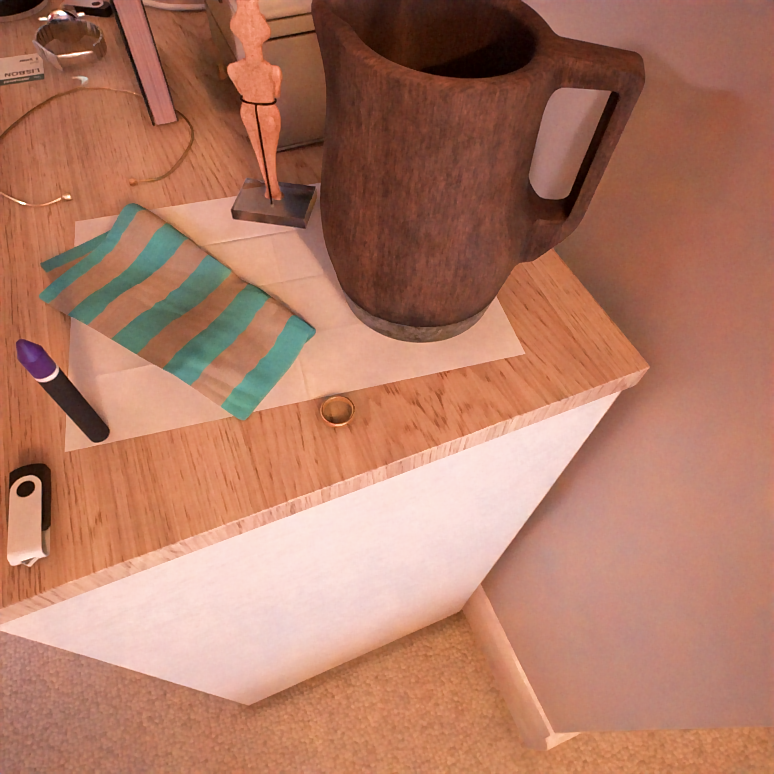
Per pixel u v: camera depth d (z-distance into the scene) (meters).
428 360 0.366
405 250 0.294
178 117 0.517
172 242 0.410
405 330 0.357
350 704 0.995
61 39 0.579
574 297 0.397
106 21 0.616
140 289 0.386
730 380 0.338
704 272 0.331
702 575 0.418
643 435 0.432
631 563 0.504
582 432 0.443
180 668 0.562
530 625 0.805
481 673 1.024
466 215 0.280
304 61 0.433
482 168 0.262
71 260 0.412
